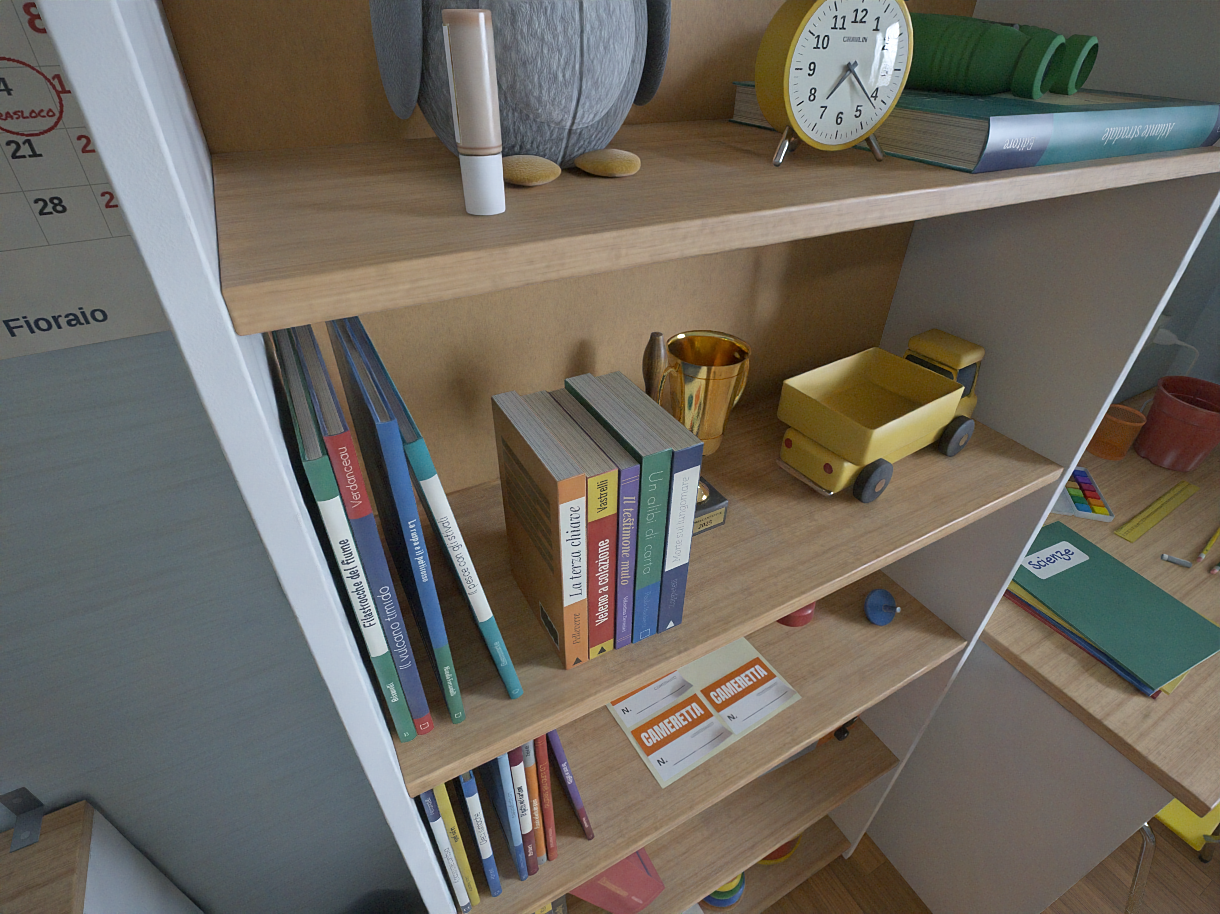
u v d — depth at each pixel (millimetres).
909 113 413
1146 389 1626
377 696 422
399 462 305
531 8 288
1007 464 711
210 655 637
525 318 592
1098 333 641
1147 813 809
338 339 369
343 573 329
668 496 424
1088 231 623
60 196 393
